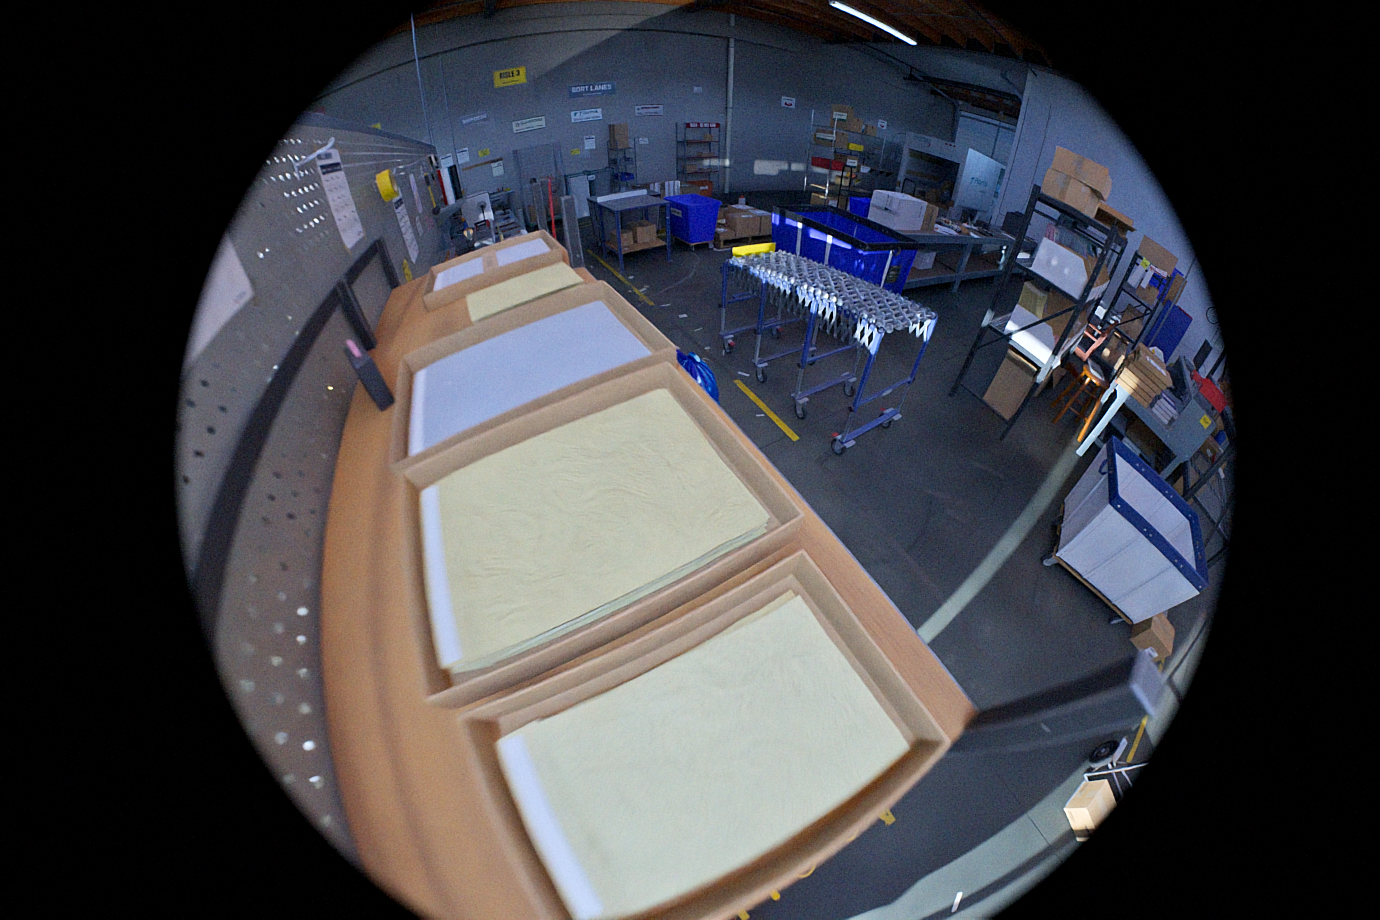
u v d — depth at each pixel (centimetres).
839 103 711.0
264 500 23.9
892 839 95.6
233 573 16.3
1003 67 356.3
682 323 332.9
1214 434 148.2
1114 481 123.5
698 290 381.0
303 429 35.2
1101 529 129.8
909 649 28.6
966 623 157.8
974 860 79.8
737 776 20.3
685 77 538.4
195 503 13.3
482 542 32.2
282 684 17.1
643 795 19.3
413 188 141.7
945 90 712.0
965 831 90.7
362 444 44.0
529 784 19.2
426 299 70.2
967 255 396.9
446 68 321.5
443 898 12.4
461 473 37.2
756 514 34.7
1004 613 158.6
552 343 55.9
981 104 649.7
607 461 38.6
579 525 33.7
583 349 54.6
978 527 195.5
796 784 19.9
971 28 259.2
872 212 326.5
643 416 42.9
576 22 357.1
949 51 399.0
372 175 75.9
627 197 408.7
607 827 17.5
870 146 855.4
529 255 85.3
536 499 35.5
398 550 33.5
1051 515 198.7
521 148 508.2
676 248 476.9
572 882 14.6
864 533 195.5
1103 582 137.9
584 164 595.4
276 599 21.3
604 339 56.3
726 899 14.4
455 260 87.2
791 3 370.9
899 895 77.0
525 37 348.6
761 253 253.7
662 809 18.7
